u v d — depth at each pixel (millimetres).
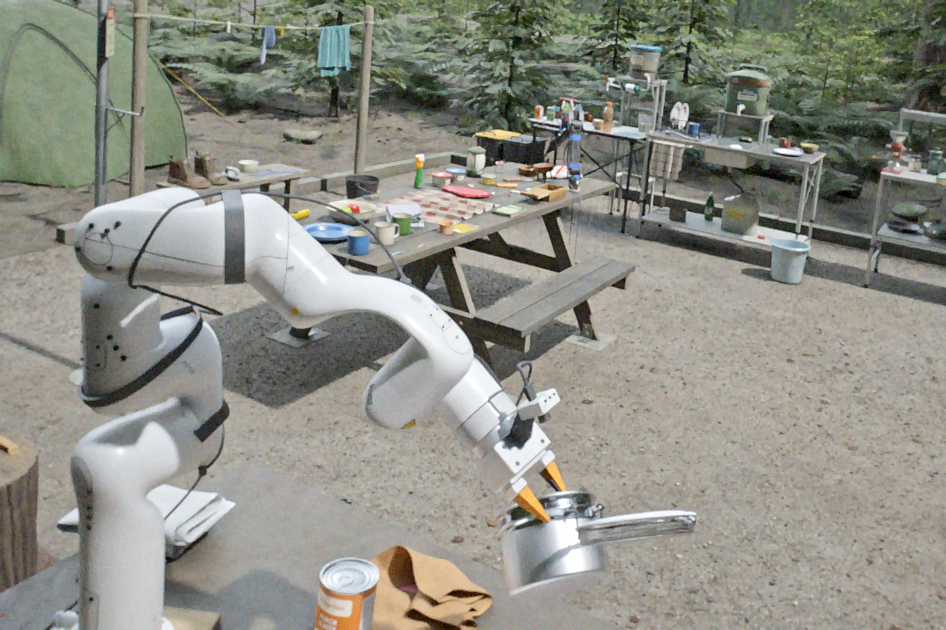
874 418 4095
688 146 7135
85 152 6821
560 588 1012
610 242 6666
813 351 4852
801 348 4883
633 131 7140
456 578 1277
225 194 973
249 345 4233
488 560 2806
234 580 1257
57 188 6519
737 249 6817
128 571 1031
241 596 1227
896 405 4260
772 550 3003
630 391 4132
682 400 4090
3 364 3802
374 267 3325
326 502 1465
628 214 6980
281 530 1380
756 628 2613
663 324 5048
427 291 5205
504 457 984
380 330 4567
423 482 3210
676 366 4472
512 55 10795
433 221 4006
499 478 990
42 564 2416
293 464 3246
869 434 3929
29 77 6924
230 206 921
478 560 2801
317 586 1261
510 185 4856
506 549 1006
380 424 962
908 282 6369
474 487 3210
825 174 9032
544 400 976
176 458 1059
